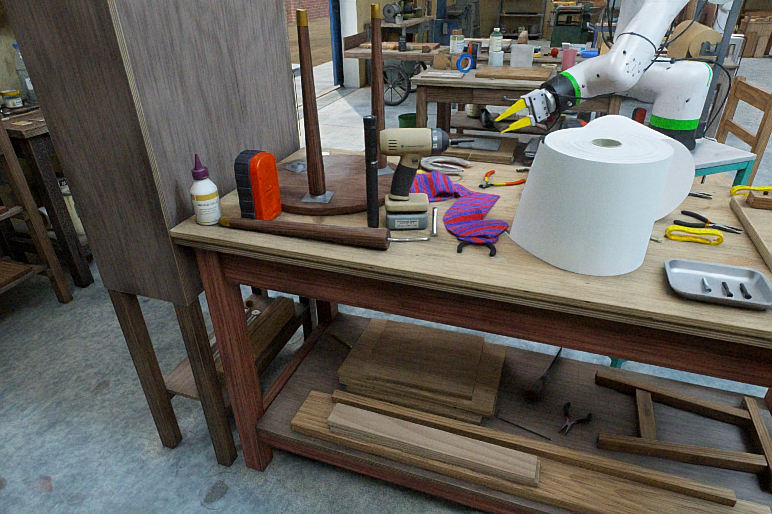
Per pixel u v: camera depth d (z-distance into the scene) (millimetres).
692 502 1174
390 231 1088
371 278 1037
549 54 3735
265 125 1434
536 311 943
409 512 1405
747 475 1268
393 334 1666
